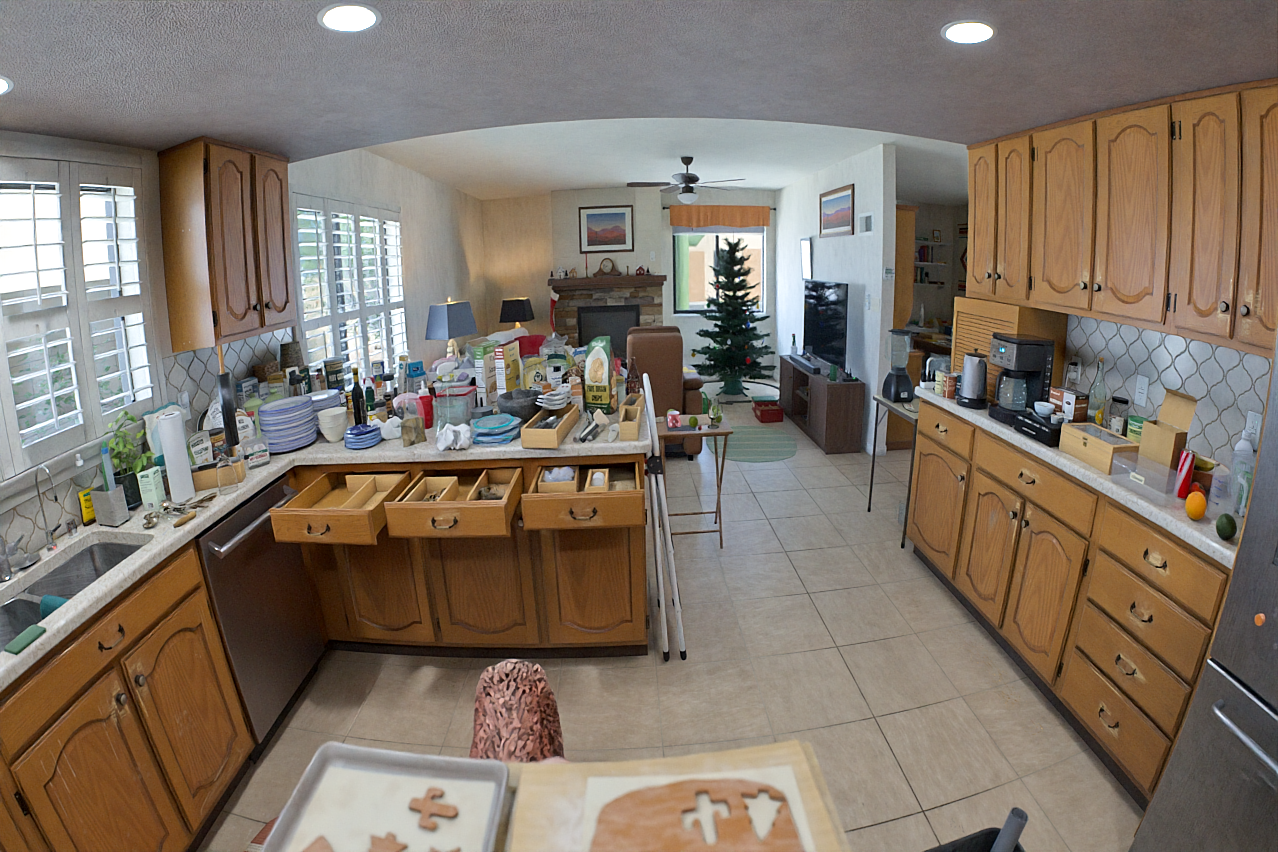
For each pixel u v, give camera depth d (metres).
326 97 1.676
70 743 0.785
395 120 2.137
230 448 1.964
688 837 0.583
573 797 0.649
